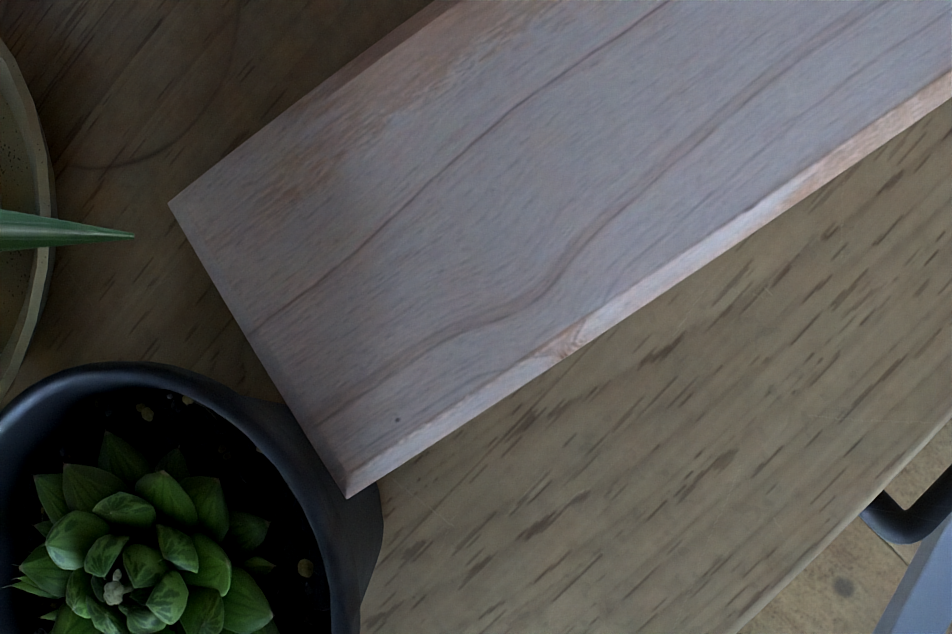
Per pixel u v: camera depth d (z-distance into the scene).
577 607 0.256
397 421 0.198
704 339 0.247
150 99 0.273
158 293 0.275
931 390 0.237
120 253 0.276
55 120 0.279
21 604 0.216
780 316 0.244
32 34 0.280
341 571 0.186
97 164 0.277
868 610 0.836
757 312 0.245
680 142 0.186
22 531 0.215
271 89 0.266
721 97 0.184
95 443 0.210
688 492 0.249
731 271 0.246
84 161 0.278
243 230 0.202
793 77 0.181
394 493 0.264
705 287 0.247
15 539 0.217
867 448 0.241
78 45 0.277
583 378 0.253
